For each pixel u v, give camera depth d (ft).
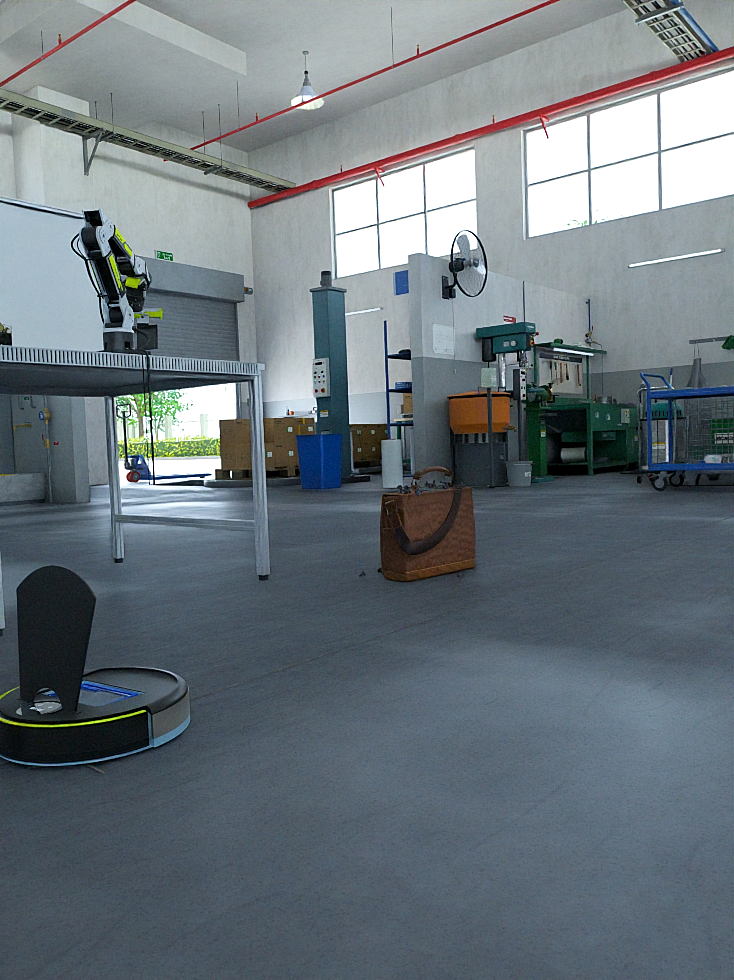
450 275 28.115
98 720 4.131
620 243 35.967
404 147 42.995
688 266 34.187
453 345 28.293
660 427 24.919
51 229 10.977
